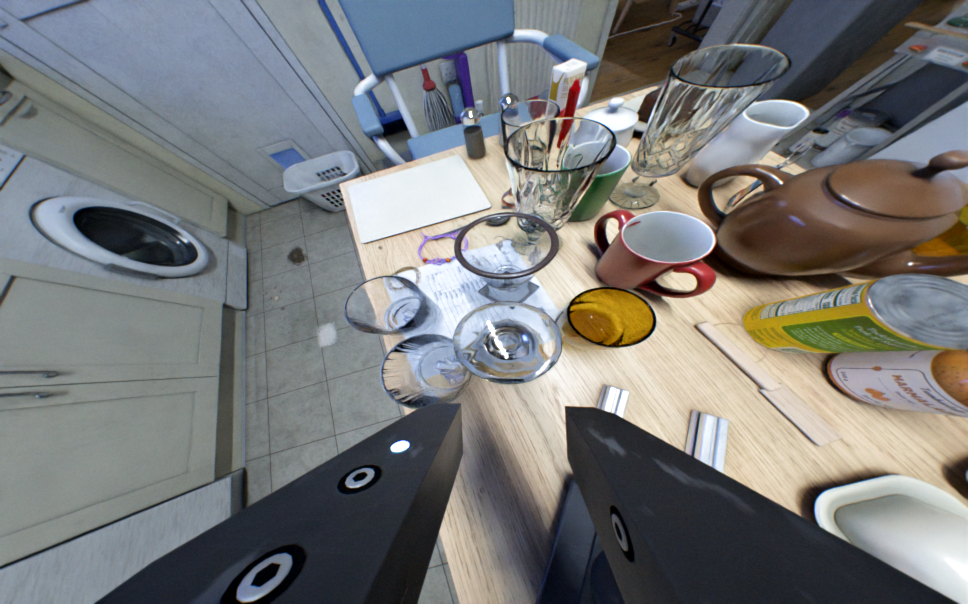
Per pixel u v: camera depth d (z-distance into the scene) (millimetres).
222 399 1006
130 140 1099
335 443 954
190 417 849
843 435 216
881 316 166
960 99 945
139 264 909
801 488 206
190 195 1275
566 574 186
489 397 270
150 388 788
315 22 923
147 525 650
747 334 260
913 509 177
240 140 1226
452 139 625
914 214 173
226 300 1199
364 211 419
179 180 1259
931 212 172
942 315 161
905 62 1006
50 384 626
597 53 1283
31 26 773
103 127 1034
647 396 250
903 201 174
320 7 892
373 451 57
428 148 624
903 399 191
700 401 241
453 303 325
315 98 1150
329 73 1072
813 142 235
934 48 790
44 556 515
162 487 712
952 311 161
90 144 974
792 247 216
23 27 767
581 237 341
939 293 167
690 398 244
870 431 215
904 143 659
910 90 1024
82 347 707
